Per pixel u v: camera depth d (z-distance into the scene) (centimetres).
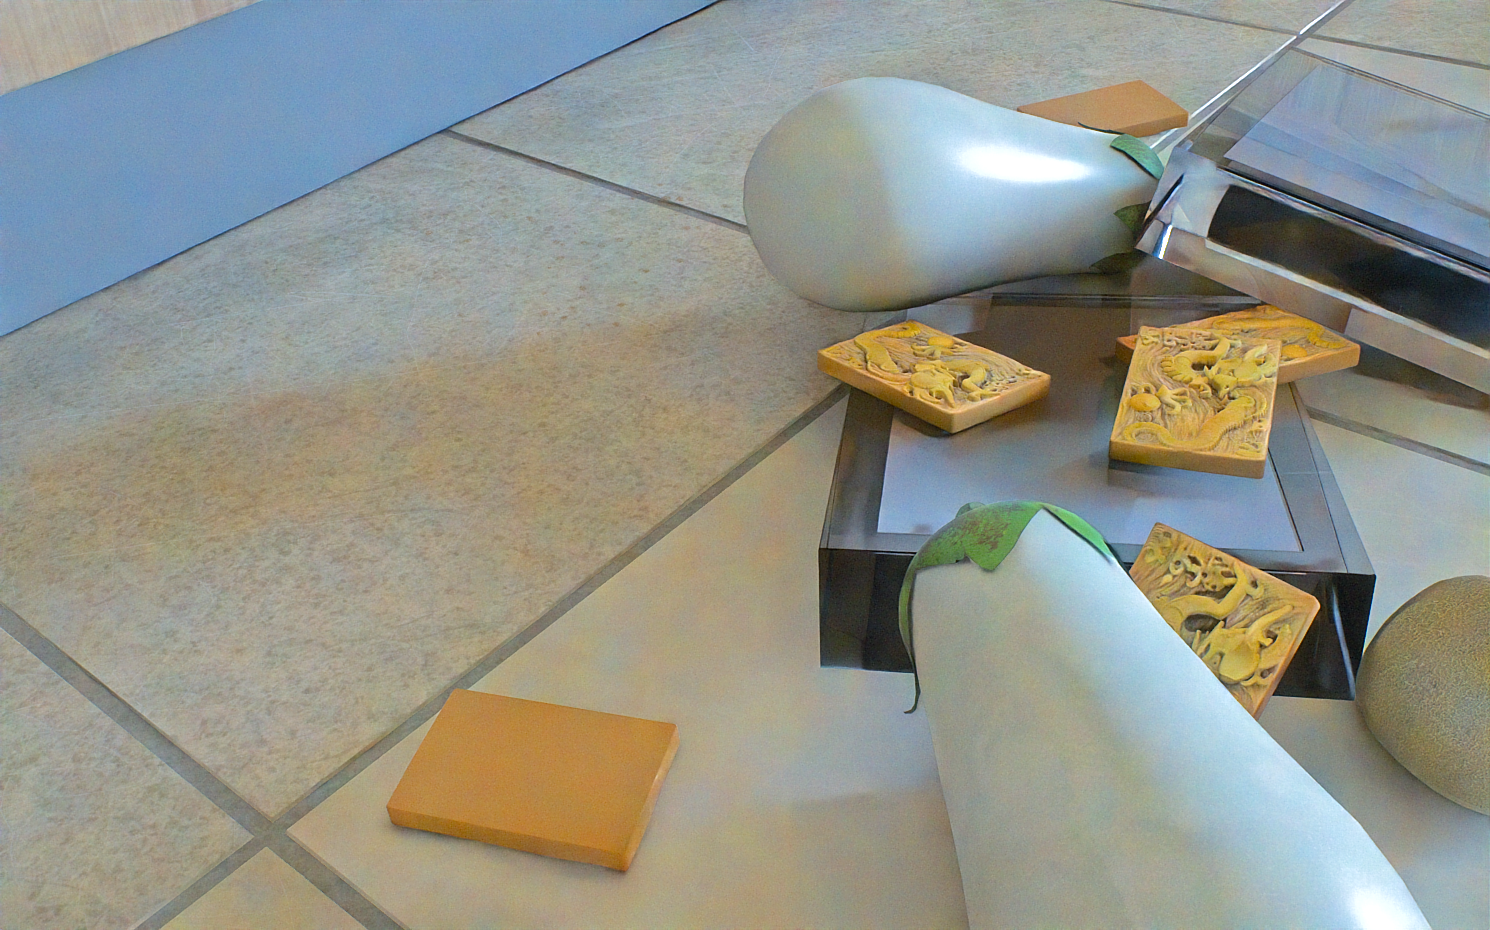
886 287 46.5
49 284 56.1
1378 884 23.7
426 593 41.8
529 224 60.3
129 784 36.7
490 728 36.2
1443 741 31.5
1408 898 24.3
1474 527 40.8
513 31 69.6
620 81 72.2
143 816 35.8
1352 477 43.0
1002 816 26.2
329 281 57.5
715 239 58.0
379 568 42.9
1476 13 71.3
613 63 74.3
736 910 32.3
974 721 28.1
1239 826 23.8
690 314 53.4
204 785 36.6
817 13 78.0
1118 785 24.9
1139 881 23.5
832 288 46.7
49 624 41.9
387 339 53.5
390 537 44.0
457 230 60.3
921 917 31.8
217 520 45.3
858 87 46.4
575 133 67.5
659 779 34.6
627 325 53.1
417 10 64.9
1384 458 43.6
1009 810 26.1
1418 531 40.9
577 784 34.5
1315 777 34.1
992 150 46.6
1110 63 69.6
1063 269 51.0
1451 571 39.5
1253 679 32.7
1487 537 40.5
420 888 33.4
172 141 58.0
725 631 39.6
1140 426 39.9
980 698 28.2
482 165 65.3
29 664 40.6
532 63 71.2
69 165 55.1
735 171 63.0
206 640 40.9
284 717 38.2
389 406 49.9
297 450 48.1
